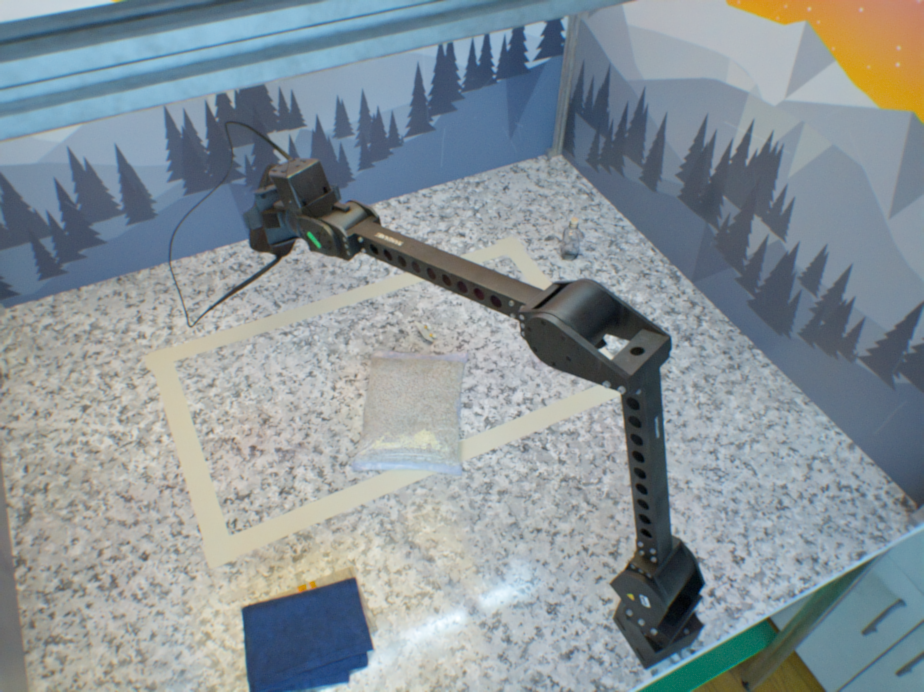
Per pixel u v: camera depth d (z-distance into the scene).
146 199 1.489
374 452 1.268
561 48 1.698
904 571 1.431
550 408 1.367
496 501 1.238
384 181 1.728
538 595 1.132
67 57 0.175
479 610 1.115
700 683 1.642
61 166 1.368
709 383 1.412
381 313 1.521
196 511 1.217
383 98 1.577
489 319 1.514
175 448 1.297
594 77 1.666
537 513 1.224
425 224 1.711
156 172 1.460
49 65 0.174
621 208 1.738
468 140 1.757
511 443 1.315
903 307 1.144
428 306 1.536
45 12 1.191
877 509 1.239
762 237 1.363
